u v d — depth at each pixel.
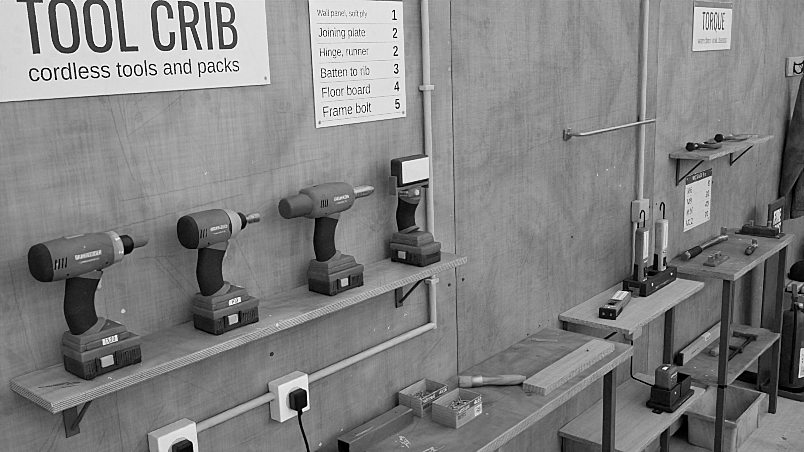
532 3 2.306
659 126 3.084
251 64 1.561
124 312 1.418
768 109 4.094
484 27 2.141
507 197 2.323
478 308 2.274
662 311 2.665
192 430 1.514
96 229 1.359
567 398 2.104
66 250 1.213
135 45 1.370
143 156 1.411
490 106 2.205
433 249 1.866
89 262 1.241
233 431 1.639
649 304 2.710
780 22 4.080
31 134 1.257
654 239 3.172
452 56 2.050
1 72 1.207
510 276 2.385
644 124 2.914
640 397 2.959
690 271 3.215
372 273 1.812
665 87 3.085
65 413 1.348
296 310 1.567
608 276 2.893
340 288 1.666
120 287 1.406
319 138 1.729
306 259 1.740
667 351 3.367
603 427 2.475
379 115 1.860
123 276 1.408
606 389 2.442
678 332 3.488
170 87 1.431
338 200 1.640
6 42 1.208
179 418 1.534
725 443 3.490
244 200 1.593
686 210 3.385
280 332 1.707
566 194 2.587
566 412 2.764
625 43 2.784
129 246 1.304
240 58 1.540
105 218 1.369
